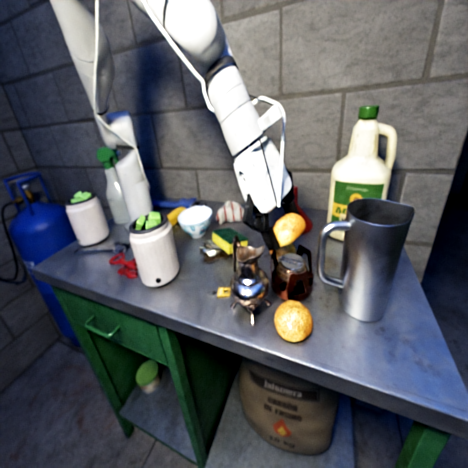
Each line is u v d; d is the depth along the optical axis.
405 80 0.591
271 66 0.701
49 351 1.576
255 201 0.401
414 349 0.367
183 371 0.649
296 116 0.727
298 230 0.417
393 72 0.593
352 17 0.584
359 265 0.382
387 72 0.598
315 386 0.673
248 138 0.381
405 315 0.420
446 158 0.617
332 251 0.603
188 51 0.356
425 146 0.625
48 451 1.101
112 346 0.989
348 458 0.822
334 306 0.454
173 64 0.827
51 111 1.195
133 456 1.049
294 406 0.719
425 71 0.570
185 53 0.792
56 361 1.505
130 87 0.939
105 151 0.799
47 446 1.118
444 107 0.580
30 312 1.485
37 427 1.193
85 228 0.742
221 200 0.972
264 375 0.716
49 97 1.159
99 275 0.629
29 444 1.134
